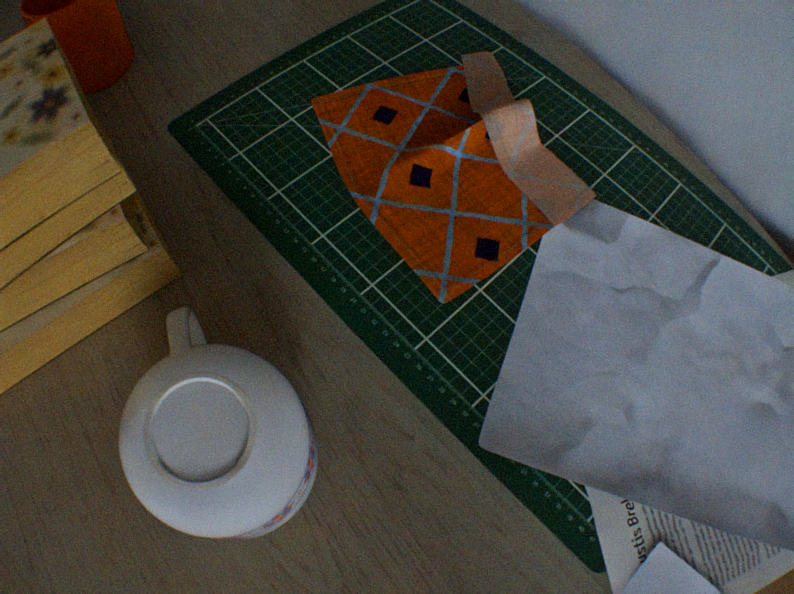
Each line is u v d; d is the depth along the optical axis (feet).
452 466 1.028
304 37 1.531
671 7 1.311
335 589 0.918
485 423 1.038
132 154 1.322
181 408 0.816
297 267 1.188
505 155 1.322
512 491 1.002
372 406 1.074
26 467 0.969
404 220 1.246
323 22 1.565
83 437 1.009
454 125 1.378
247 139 1.339
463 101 1.418
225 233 1.228
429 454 1.037
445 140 1.293
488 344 1.130
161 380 0.831
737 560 0.929
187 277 1.176
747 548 0.939
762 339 1.155
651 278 1.213
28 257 0.853
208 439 0.798
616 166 1.356
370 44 1.512
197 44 1.513
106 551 0.914
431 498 1.000
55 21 1.150
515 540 0.969
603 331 1.149
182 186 1.281
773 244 1.293
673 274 1.221
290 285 1.179
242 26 1.552
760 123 1.268
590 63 1.545
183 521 0.759
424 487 1.009
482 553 0.957
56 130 0.683
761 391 1.097
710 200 1.331
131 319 1.127
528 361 1.114
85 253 0.933
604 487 0.969
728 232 1.289
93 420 1.026
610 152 1.376
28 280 0.892
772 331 1.166
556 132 1.394
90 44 1.270
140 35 1.536
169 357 0.867
